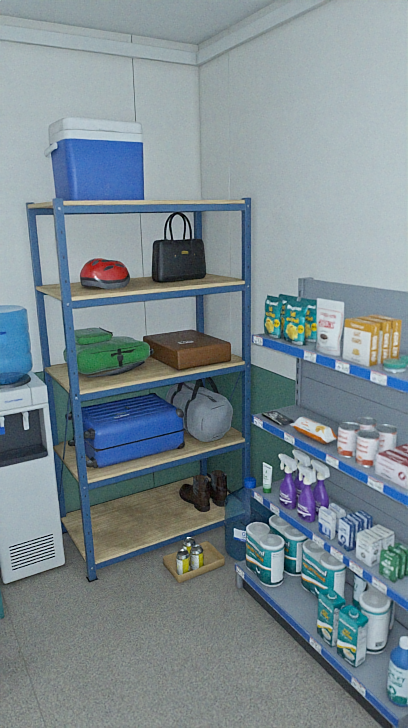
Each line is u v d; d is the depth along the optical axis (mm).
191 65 2813
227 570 2668
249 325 2749
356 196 2038
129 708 1920
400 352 1904
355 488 2213
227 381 3083
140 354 2624
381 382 1669
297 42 2179
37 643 2227
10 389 2404
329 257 2214
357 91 1955
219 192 2852
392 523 2063
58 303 2748
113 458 2587
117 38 2602
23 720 1879
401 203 1866
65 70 2516
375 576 1829
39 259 2613
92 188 2305
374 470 1817
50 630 2297
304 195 2286
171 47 2746
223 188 2813
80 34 2513
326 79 2075
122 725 1855
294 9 2123
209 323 3160
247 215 2595
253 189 2590
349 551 1976
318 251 2265
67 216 2673
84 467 2453
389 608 1933
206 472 3437
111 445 2565
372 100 1903
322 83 2097
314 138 2182
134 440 2624
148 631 2282
